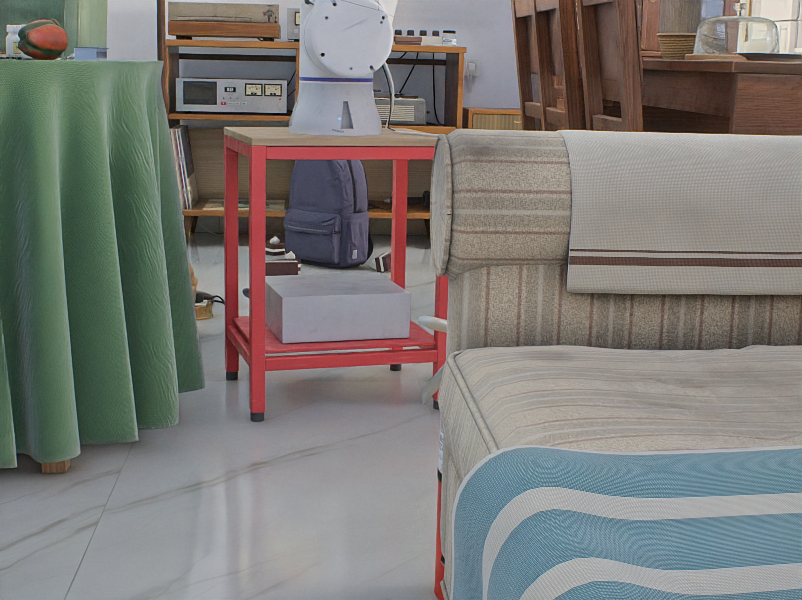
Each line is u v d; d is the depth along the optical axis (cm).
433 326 156.5
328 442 232.1
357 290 255.1
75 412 202.7
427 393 158.6
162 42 340.9
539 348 127.1
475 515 81.0
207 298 339.7
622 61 240.9
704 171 132.8
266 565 175.0
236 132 248.8
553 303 135.1
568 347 127.6
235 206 266.7
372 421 246.4
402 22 493.2
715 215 132.3
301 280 264.9
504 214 130.4
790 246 133.8
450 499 133.5
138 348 216.7
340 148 237.6
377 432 239.2
